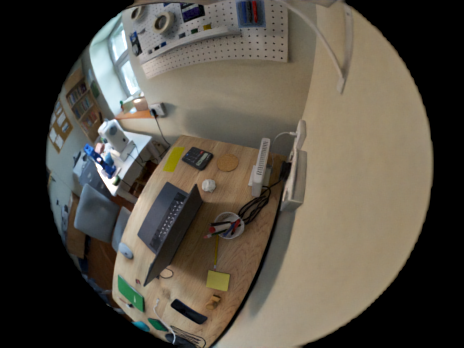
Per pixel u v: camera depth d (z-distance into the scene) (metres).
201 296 0.245
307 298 0.055
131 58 0.335
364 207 0.057
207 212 0.451
